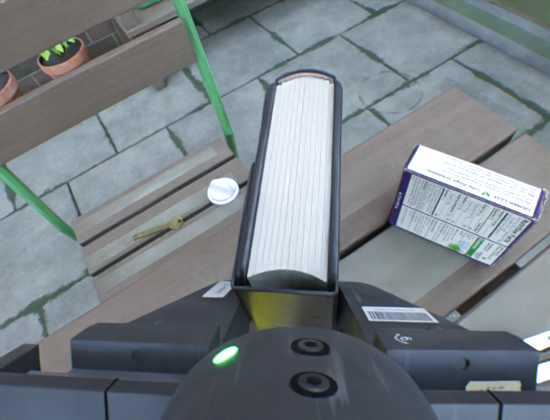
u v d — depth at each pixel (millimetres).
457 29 1540
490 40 1448
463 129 344
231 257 311
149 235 664
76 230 696
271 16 1801
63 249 1244
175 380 81
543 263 267
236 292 125
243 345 65
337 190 136
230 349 65
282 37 1693
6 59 503
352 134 1316
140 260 639
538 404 67
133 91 624
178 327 93
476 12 1433
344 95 1428
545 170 308
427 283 274
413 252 288
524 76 1341
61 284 1172
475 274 271
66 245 1251
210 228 651
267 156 154
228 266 307
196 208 679
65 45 1488
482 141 334
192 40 626
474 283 268
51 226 1307
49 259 1231
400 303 132
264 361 56
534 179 305
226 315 120
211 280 302
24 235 1305
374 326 110
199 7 1956
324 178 143
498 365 78
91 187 1377
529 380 78
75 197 1363
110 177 1389
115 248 660
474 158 327
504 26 1365
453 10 1517
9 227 1336
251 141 1373
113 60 568
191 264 313
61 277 1186
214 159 736
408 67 1458
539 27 1257
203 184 707
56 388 74
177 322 114
